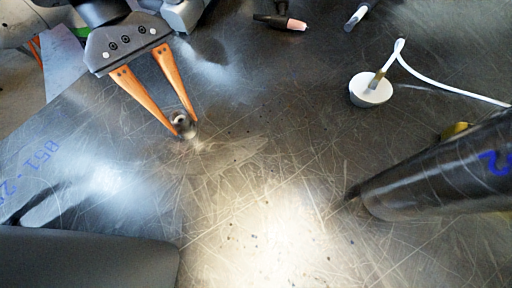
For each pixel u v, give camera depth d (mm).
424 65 350
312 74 362
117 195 292
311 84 352
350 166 283
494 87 320
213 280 237
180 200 281
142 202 284
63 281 84
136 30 227
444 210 153
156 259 179
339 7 439
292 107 334
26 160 330
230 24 443
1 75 1775
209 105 350
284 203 268
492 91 317
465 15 395
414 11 413
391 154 286
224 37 426
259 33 422
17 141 349
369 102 296
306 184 277
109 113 360
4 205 299
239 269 239
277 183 281
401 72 348
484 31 373
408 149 287
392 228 245
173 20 405
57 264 84
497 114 114
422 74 342
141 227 269
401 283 222
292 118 325
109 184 300
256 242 250
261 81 364
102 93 383
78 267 94
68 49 722
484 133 114
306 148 300
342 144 298
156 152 317
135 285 140
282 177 284
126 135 336
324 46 390
